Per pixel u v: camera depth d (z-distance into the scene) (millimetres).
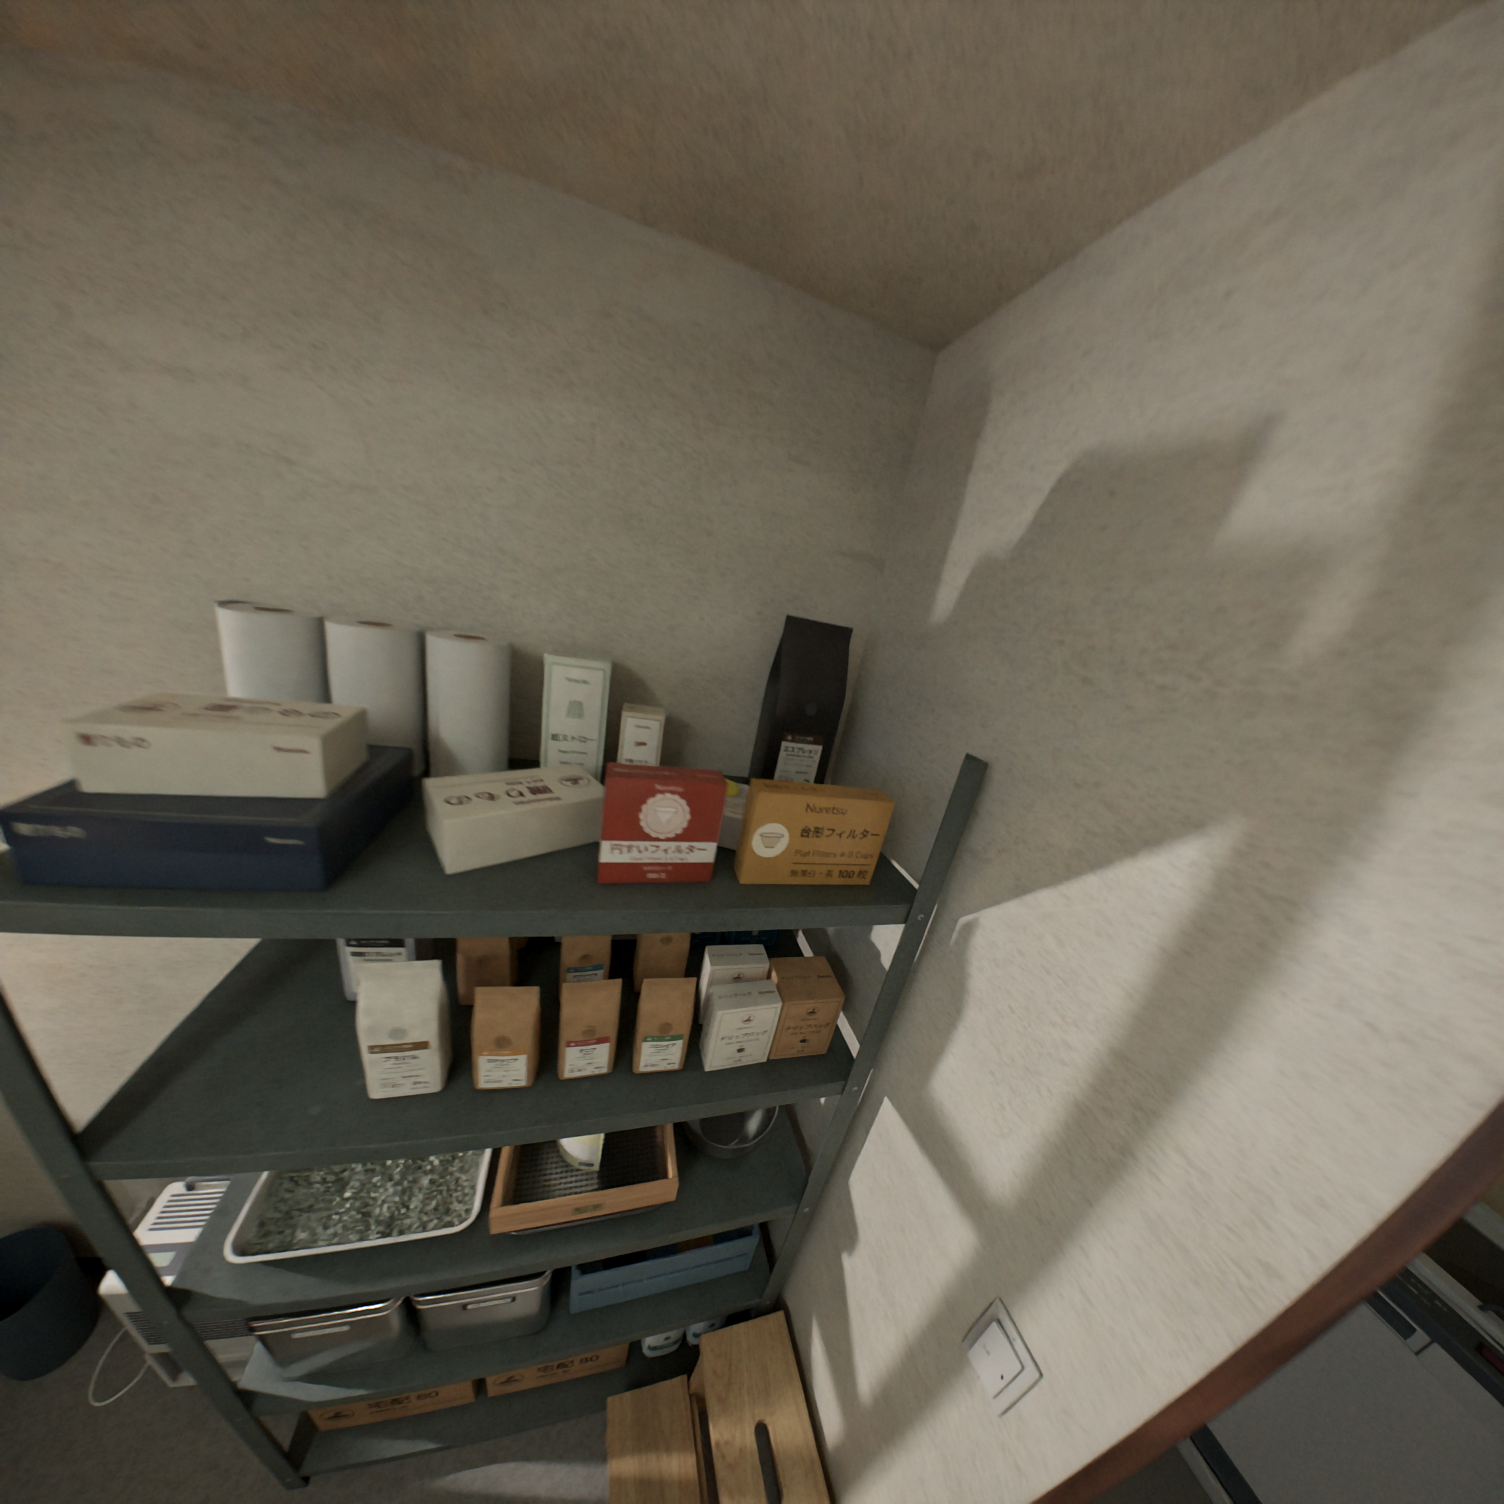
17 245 443
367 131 508
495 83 443
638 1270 871
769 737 809
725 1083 685
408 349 601
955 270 601
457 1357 775
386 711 621
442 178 546
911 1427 593
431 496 668
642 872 545
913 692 783
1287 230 334
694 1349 1079
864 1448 679
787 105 428
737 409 740
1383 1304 782
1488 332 237
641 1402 899
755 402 744
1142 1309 366
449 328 605
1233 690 364
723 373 717
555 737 697
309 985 686
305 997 667
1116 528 469
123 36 382
